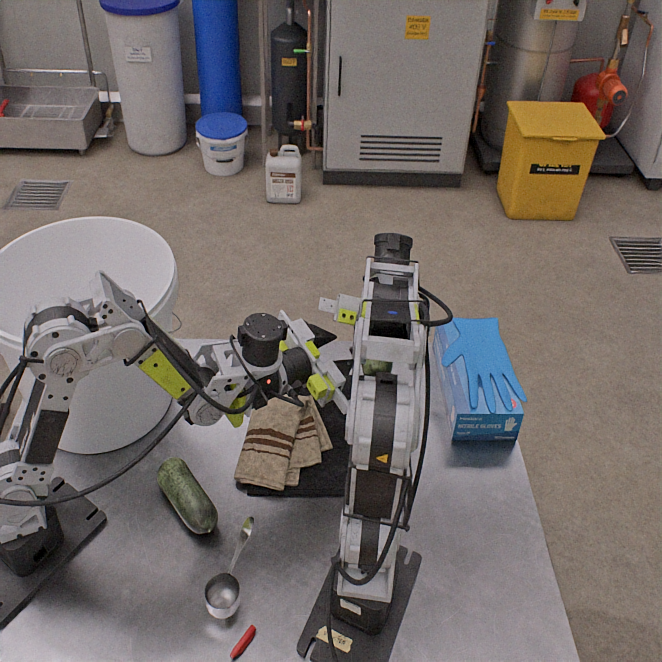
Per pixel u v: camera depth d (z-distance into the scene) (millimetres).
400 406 712
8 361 1079
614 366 2780
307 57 3474
